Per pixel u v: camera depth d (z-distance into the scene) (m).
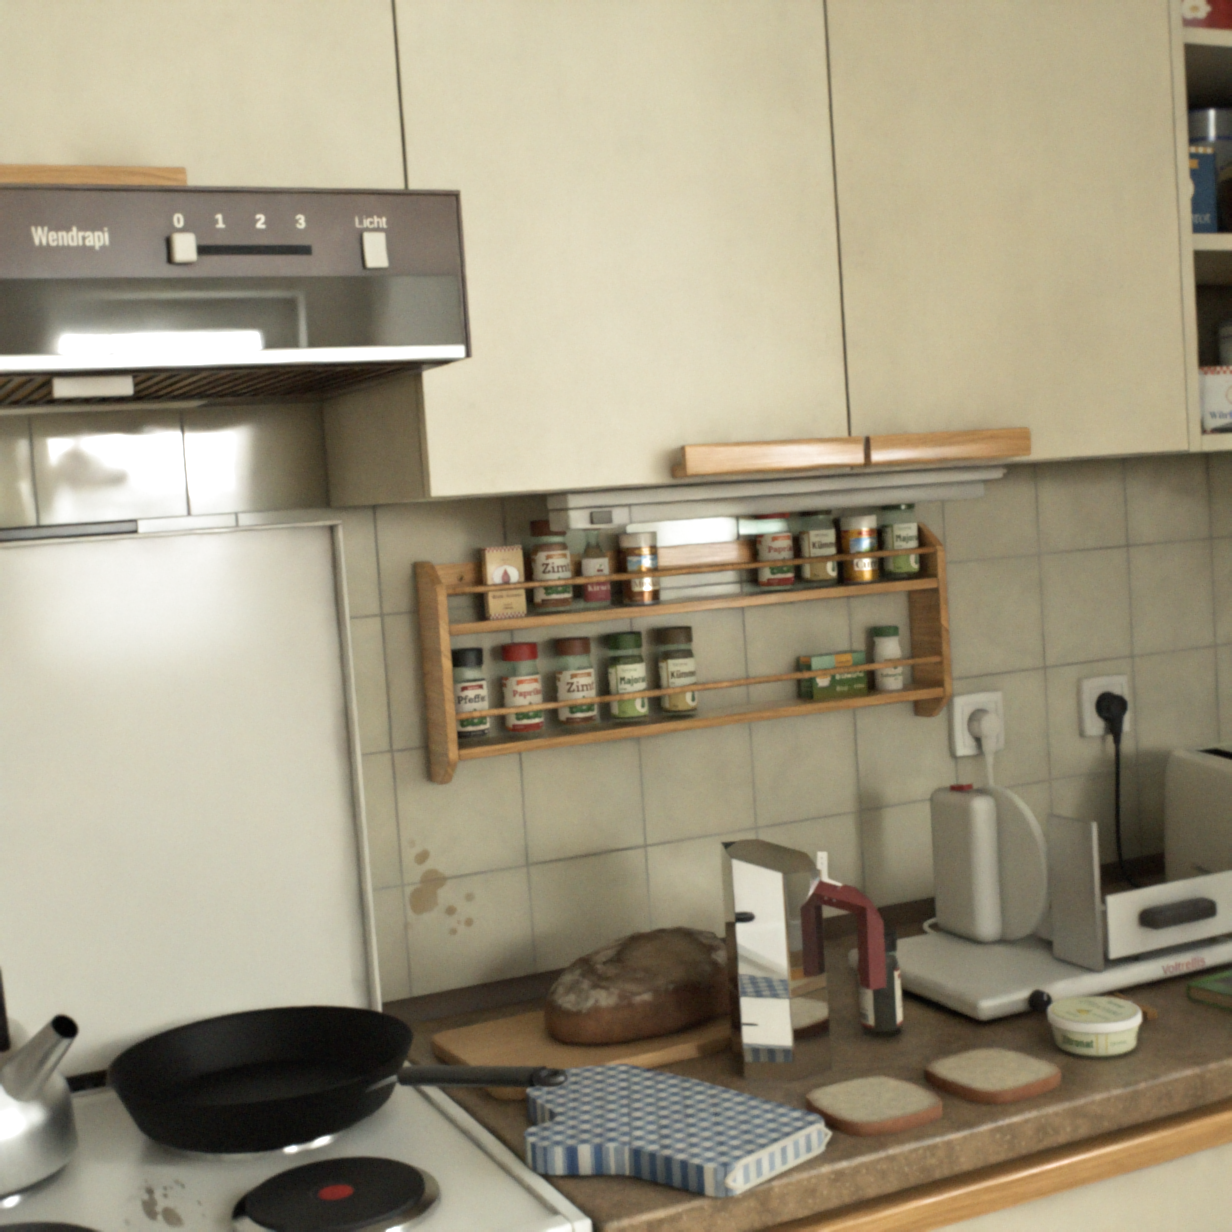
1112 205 1.845
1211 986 1.750
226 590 1.746
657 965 1.731
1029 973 1.796
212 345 1.301
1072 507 2.252
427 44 1.511
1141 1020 1.627
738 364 1.655
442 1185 1.419
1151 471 2.307
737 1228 1.365
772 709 1.990
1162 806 2.336
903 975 1.839
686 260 1.627
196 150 1.428
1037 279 1.806
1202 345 2.317
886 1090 1.530
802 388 1.687
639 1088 1.542
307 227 1.329
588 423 1.590
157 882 1.721
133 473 1.735
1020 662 2.224
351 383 1.595
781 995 1.601
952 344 1.762
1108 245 1.845
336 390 1.664
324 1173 1.425
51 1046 1.419
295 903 1.782
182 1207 1.408
